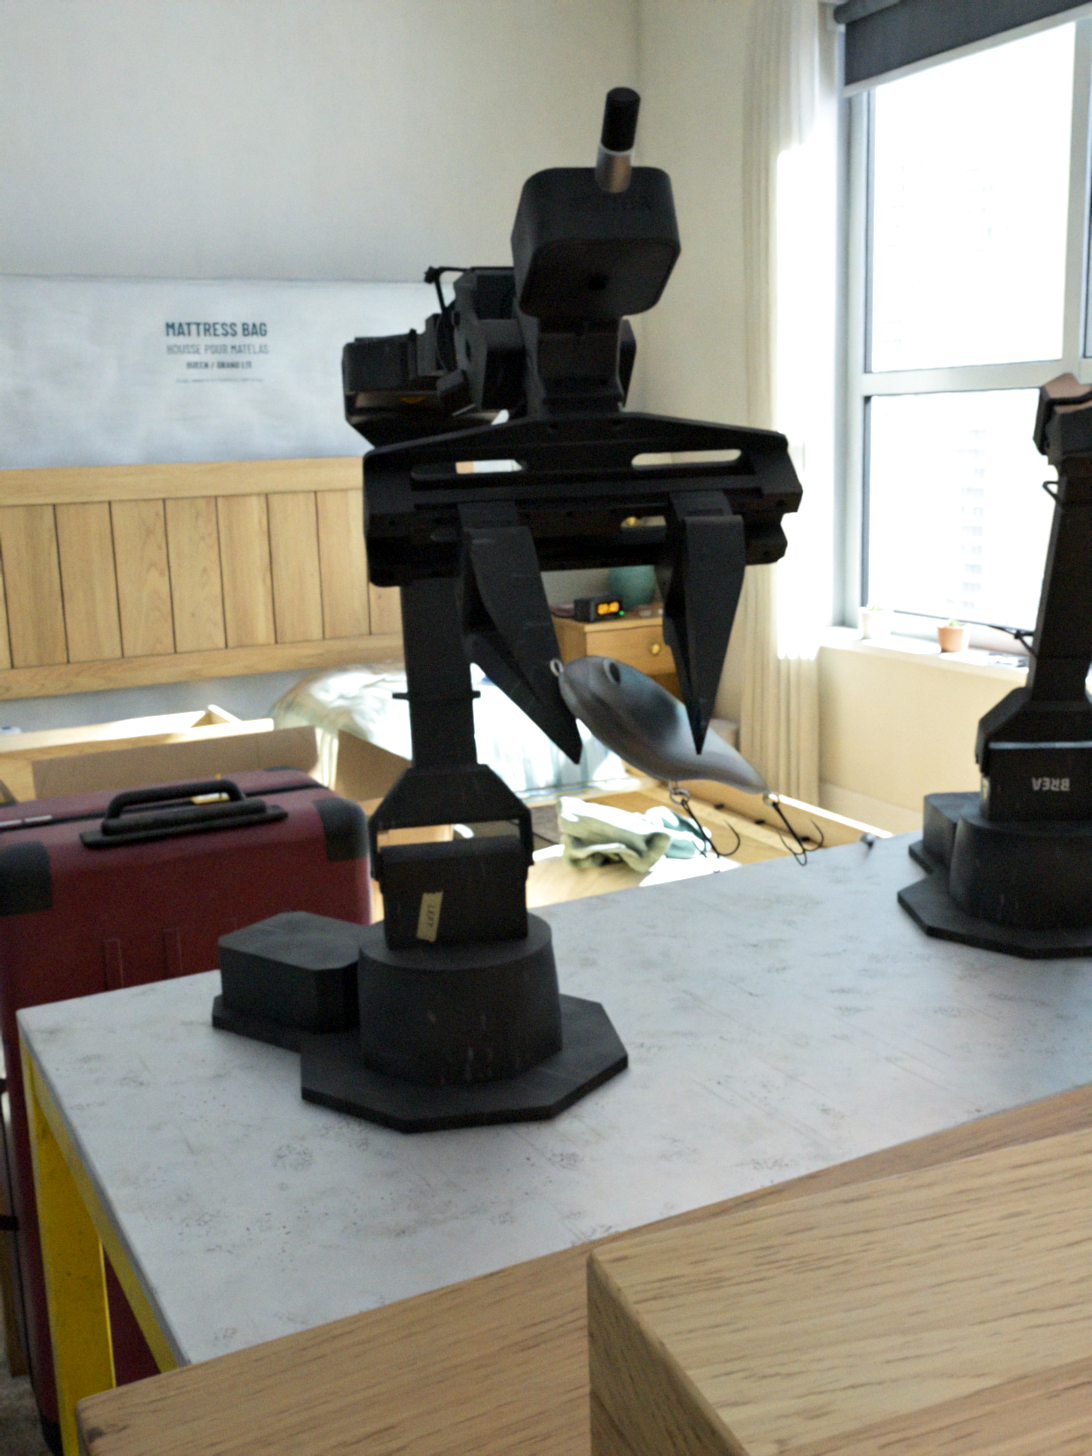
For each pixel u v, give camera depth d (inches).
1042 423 37.82
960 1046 36.96
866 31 148.19
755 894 49.28
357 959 38.27
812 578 155.57
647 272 18.06
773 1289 12.31
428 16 167.83
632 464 20.16
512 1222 29.38
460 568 19.34
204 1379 18.84
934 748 147.03
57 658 146.41
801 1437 10.51
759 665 165.62
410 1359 19.12
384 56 166.28
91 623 147.37
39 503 142.88
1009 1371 11.17
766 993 40.74
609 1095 34.82
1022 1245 12.86
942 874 49.69
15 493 141.70
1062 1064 35.77
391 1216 29.74
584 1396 18.29
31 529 143.29
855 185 154.82
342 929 40.62
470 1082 34.86
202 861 59.35
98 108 153.49
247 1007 39.42
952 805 51.66
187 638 152.04
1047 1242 12.89
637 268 17.94
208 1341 25.81
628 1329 12.11
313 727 97.70
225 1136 33.34
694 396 178.11
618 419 19.42
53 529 144.22
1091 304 130.35
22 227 152.03
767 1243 13.00
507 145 174.72
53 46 150.57
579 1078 34.97
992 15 133.21
